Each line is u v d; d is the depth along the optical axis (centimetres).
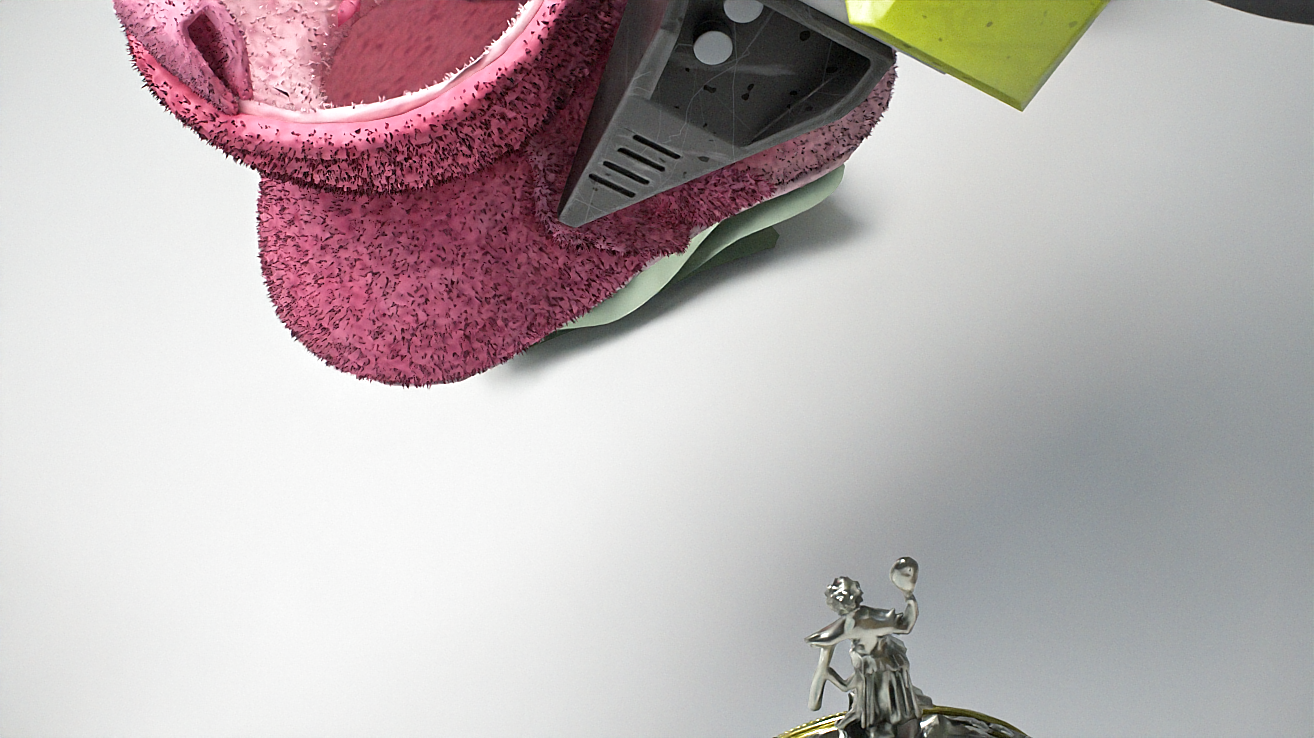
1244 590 68.2
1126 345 72.9
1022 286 74.3
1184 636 67.5
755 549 69.6
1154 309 73.6
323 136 47.4
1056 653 67.3
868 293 74.4
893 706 47.6
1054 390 72.1
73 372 73.9
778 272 75.0
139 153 78.6
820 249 75.4
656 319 74.2
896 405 72.1
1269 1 32.0
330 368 73.6
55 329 74.9
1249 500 69.8
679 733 66.5
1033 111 78.1
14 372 74.0
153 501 71.3
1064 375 72.4
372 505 70.9
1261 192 75.9
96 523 70.9
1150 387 72.1
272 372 73.6
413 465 71.6
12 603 69.6
